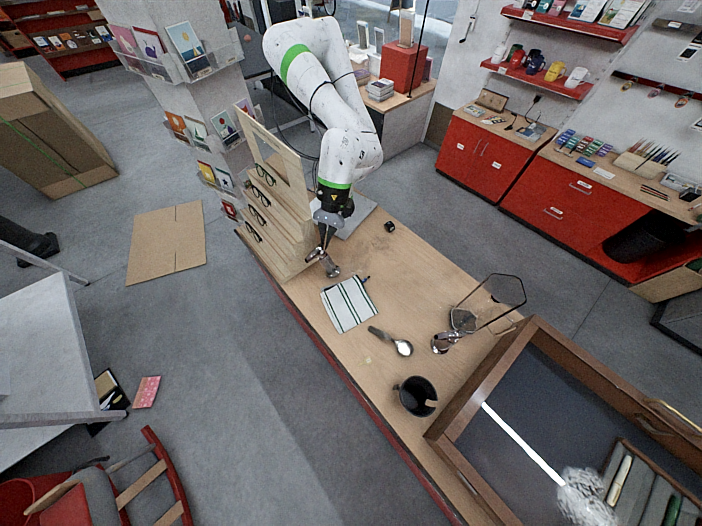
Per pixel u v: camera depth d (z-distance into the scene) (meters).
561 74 1.755
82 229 2.241
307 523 1.198
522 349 0.653
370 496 1.251
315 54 0.757
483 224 2.266
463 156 2.285
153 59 0.882
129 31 0.860
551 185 1.854
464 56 2.158
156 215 2.324
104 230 2.234
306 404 1.474
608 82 1.610
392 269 0.927
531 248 2.113
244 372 1.573
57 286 1.659
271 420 1.430
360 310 0.827
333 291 0.858
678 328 1.589
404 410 0.676
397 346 0.767
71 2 3.618
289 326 1.738
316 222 1.039
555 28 1.654
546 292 1.882
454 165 2.412
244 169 1.355
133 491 1.215
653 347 1.655
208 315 1.785
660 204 1.479
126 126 3.219
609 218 1.699
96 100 3.616
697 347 1.614
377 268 0.930
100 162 2.501
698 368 1.583
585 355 0.643
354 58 2.521
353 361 0.746
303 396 1.498
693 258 1.510
